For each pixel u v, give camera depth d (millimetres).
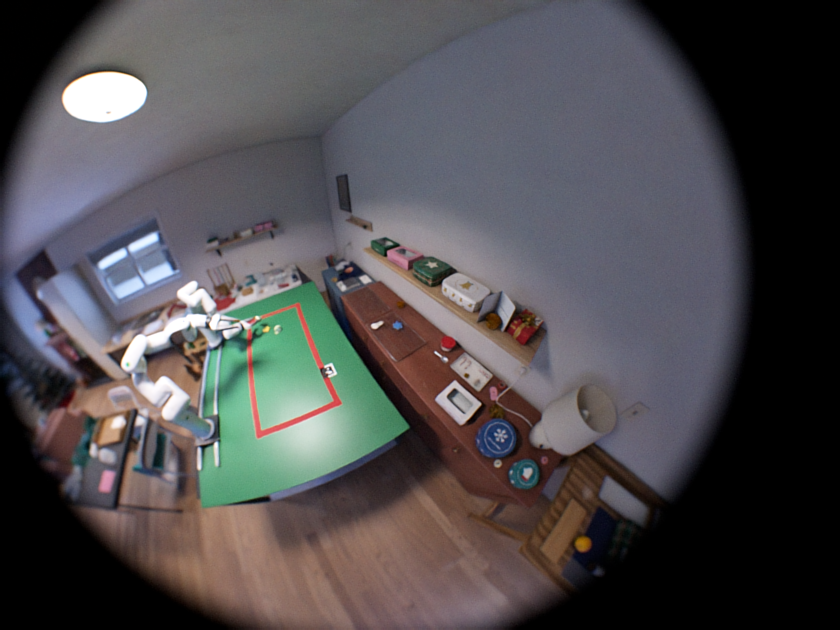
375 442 618
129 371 299
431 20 271
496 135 493
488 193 641
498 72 335
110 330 1020
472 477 557
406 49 472
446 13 223
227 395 775
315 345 1173
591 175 264
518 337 536
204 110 588
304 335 1257
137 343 373
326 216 2707
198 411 631
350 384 910
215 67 320
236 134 1182
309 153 2148
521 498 246
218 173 1630
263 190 2059
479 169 630
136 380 328
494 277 750
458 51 386
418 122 782
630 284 220
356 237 2106
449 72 483
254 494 340
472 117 534
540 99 284
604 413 221
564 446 252
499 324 592
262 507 554
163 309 1640
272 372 967
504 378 790
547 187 414
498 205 621
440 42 393
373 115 1055
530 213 508
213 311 945
